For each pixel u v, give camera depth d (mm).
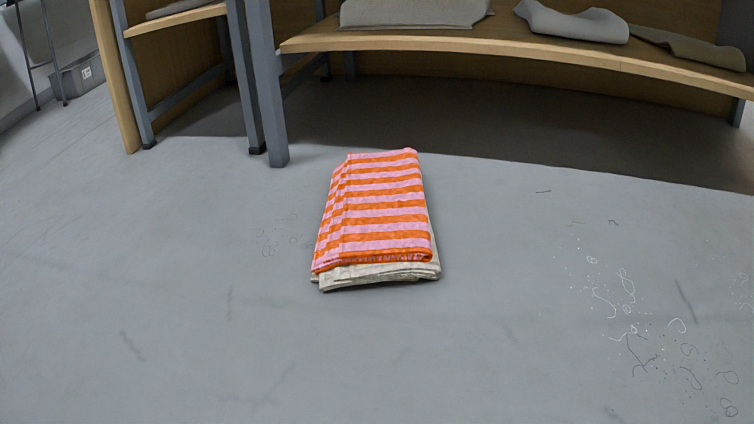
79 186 884
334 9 1261
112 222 724
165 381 426
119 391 407
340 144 916
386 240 550
